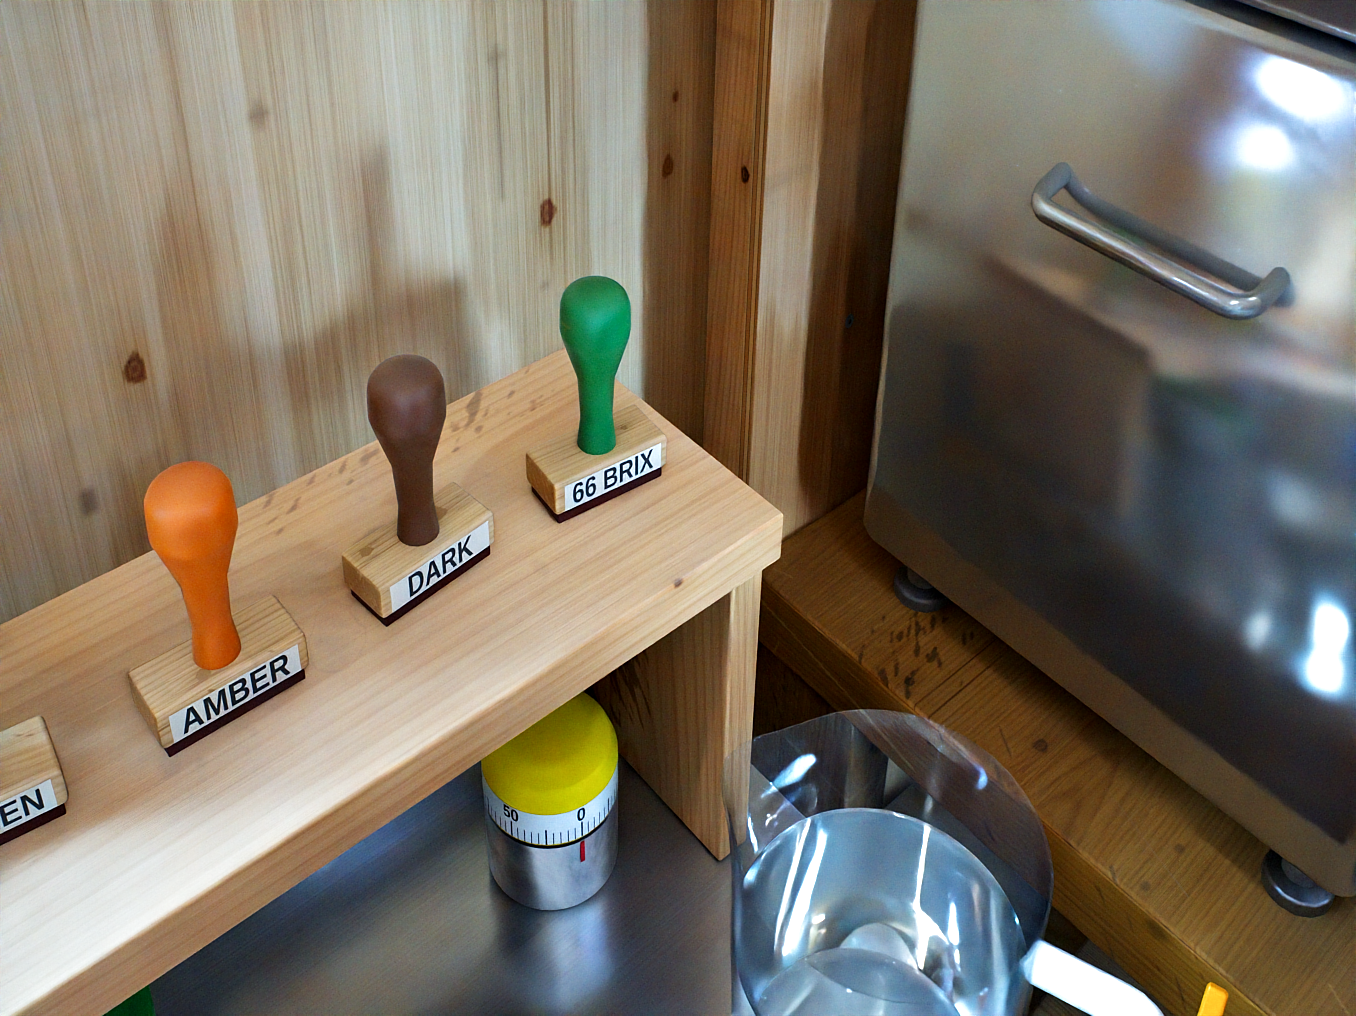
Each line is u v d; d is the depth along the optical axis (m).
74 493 0.578
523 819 0.565
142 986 0.390
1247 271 0.510
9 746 0.408
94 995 0.379
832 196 0.696
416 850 0.615
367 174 0.619
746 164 0.747
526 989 0.565
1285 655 0.547
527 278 0.709
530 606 0.484
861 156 0.700
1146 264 0.514
